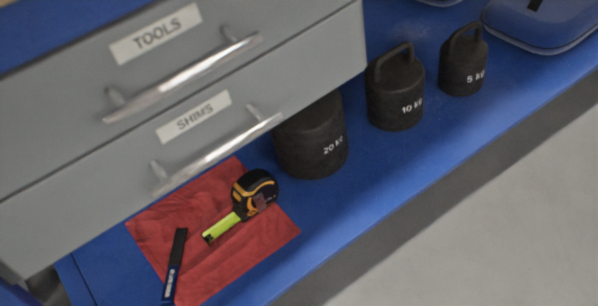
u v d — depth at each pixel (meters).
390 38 1.355
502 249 1.174
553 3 1.243
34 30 0.464
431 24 1.363
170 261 1.037
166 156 0.625
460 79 1.155
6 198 0.545
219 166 1.177
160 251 1.063
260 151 1.187
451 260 1.175
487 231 1.205
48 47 0.479
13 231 0.568
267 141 1.203
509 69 1.224
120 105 0.509
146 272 1.040
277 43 0.624
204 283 1.004
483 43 1.149
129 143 0.585
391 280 1.167
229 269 1.014
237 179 1.146
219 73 0.600
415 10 1.407
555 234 1.179
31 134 0.516
